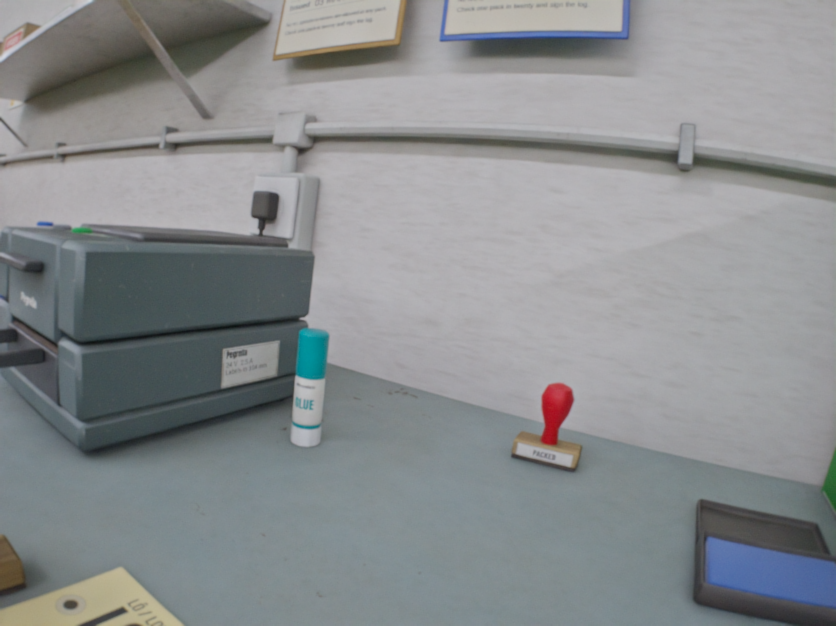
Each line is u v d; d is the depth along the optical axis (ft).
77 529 0.784
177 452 1.190
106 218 3.376
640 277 1.698
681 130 1.507
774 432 1.474
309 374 1.331
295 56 2.254
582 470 1.408
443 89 2.025
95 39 2.676
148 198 3.076
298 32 2.233
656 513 1.158
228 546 0.858
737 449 1.541
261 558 0.843
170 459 1.146
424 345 2.132
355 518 1.037
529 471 1.376
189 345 1.273
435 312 2.100
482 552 0.959
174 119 2.920
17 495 0.821
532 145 1.861
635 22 1.624
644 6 1.599
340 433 1.494
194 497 1.002
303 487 1.137
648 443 1.702
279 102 2.469
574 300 1.820
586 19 1.597
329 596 0.770
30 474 0.910
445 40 1.877
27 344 1.161
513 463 1.422
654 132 1.635
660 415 1.679
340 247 2.316
